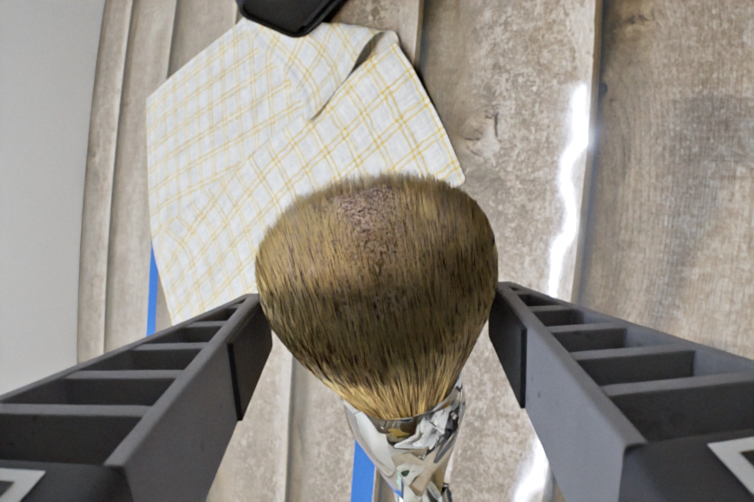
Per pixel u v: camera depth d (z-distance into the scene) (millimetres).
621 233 393
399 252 103
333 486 582
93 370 86
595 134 406
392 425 127
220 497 726
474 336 113
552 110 429
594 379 81
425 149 507
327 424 589
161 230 830
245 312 112
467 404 476
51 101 999
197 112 772
